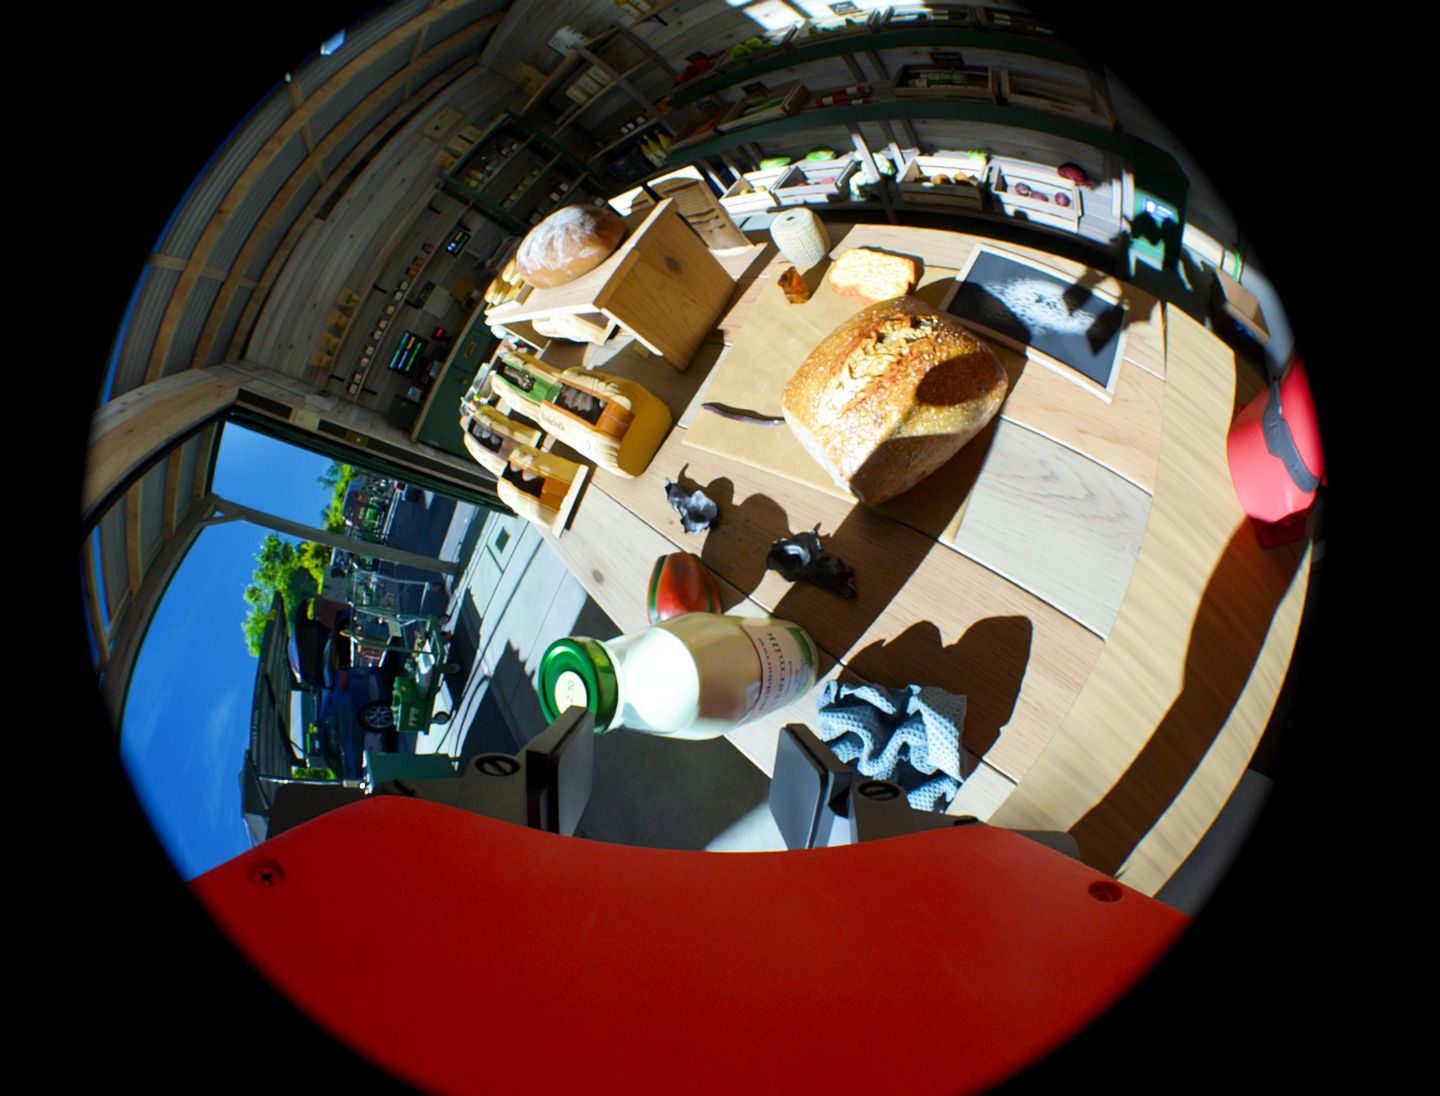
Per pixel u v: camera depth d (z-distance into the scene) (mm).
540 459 600
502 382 787
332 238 1119
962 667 259
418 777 2014
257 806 707
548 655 166
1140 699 176
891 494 299
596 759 1557
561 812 67
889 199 1101
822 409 302
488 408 866
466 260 1951
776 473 411
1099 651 185
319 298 1300
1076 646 201
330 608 7942
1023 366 264
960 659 262
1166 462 191
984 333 286
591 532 581
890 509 329
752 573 401
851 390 277
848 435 286
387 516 7905
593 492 603
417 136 1040
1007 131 596
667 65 995
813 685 333
